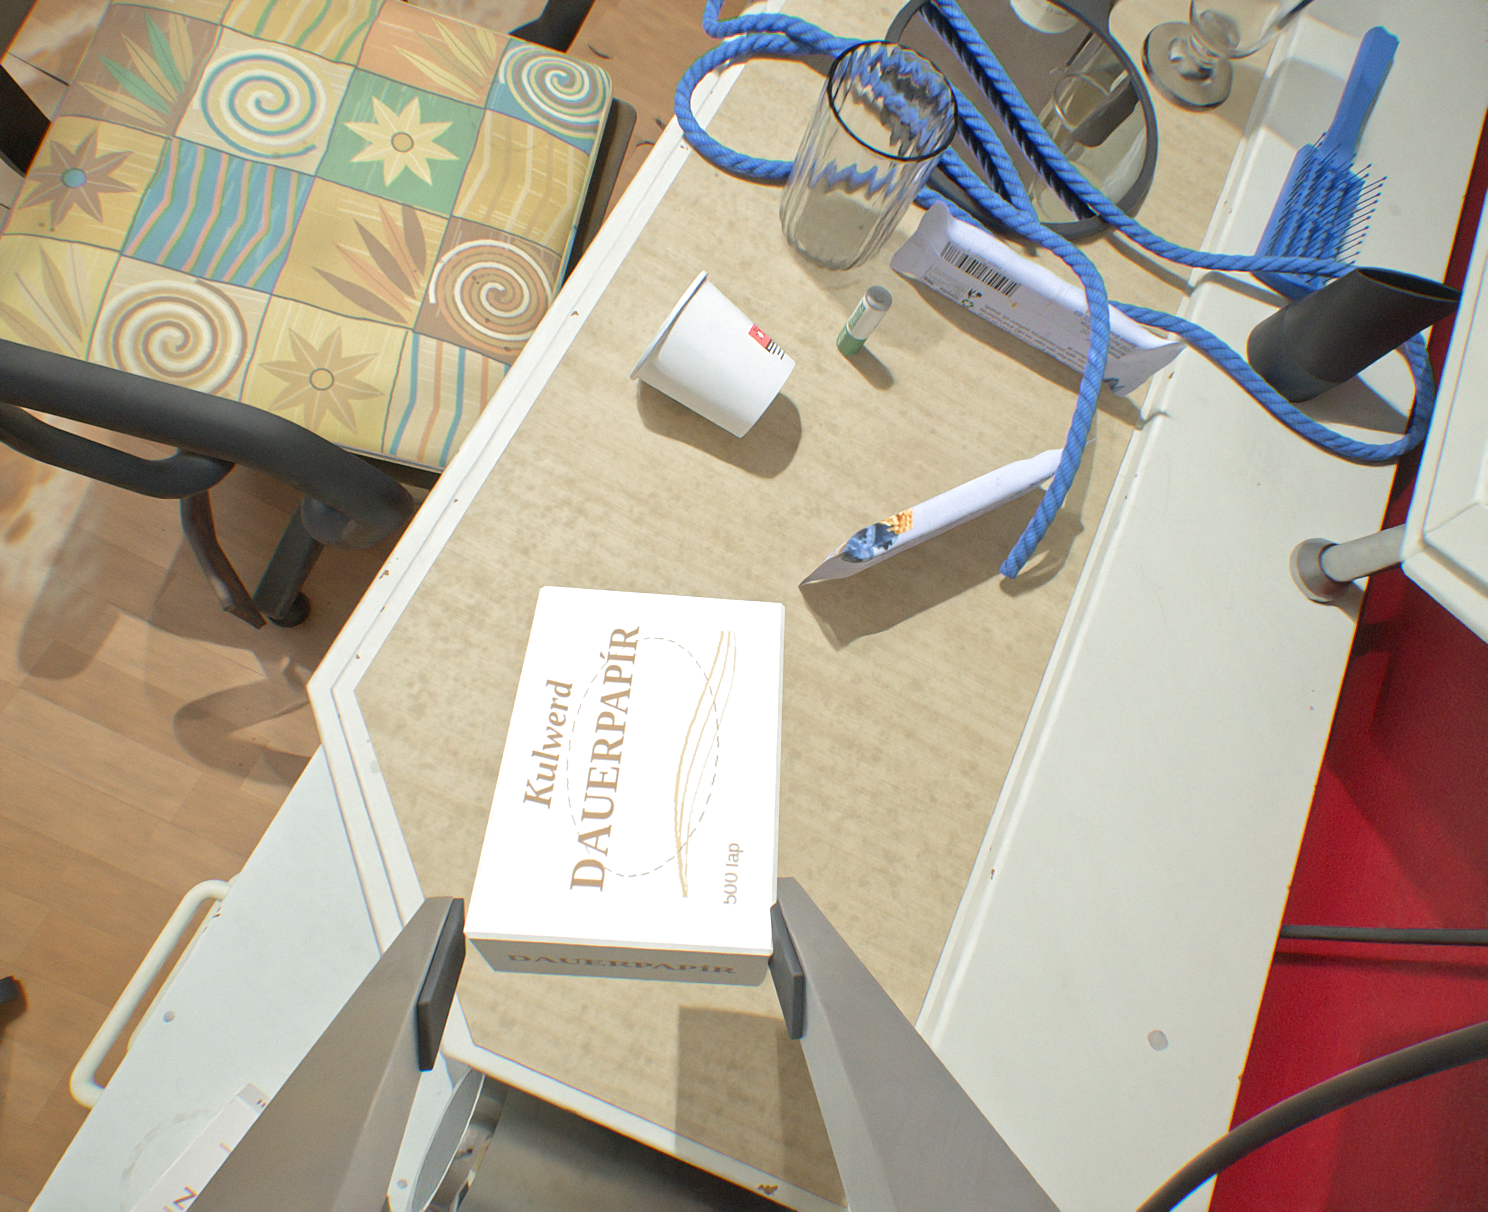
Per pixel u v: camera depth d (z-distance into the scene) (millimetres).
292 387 695
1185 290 560
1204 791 468
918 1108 112
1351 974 443
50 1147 953
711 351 414
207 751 1068
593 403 451
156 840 1036
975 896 437
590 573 432
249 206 713
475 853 393
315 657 1119
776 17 512
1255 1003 448
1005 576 469
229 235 703
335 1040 123
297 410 696
